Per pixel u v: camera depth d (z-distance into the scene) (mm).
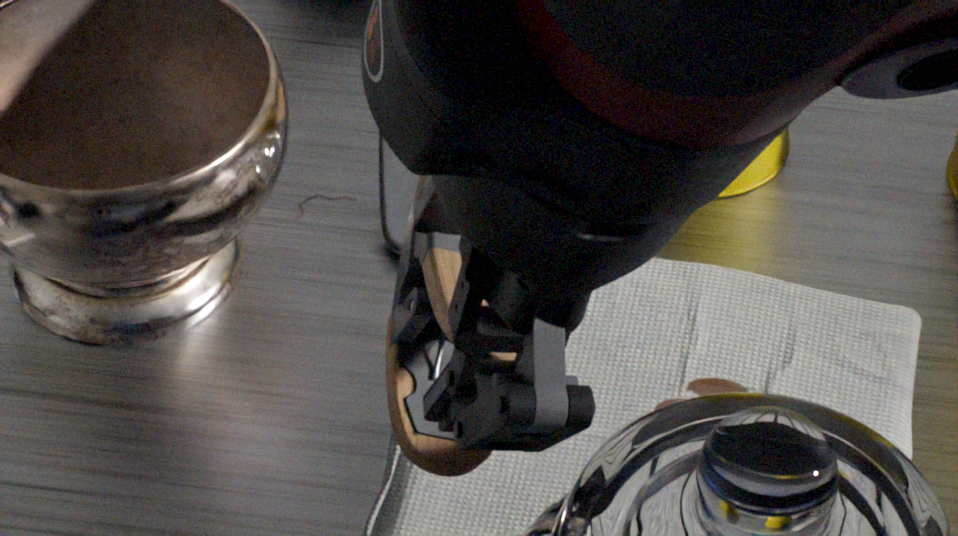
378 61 614
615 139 591
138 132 1124
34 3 1094
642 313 1071
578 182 617
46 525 1013
